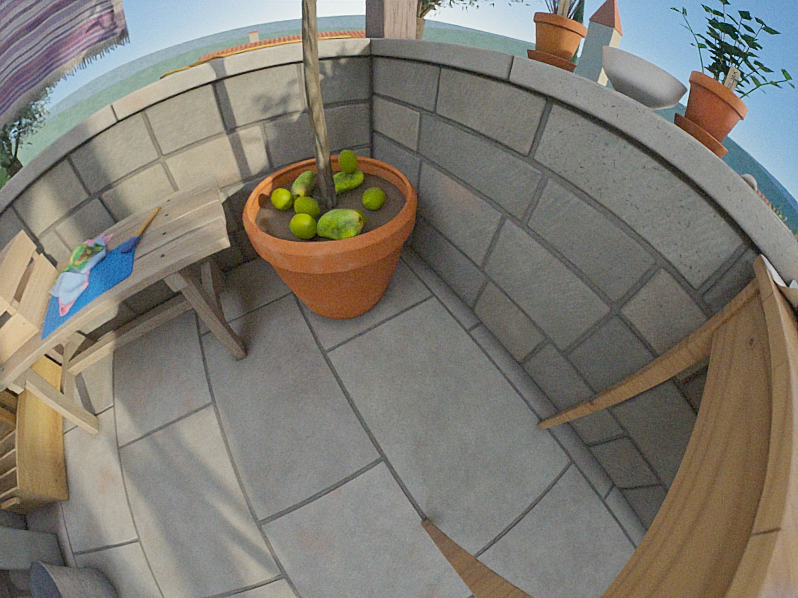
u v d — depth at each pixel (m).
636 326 0.412
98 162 0.444
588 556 0.439
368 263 0.608
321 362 0.825
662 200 0.285
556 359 0.662
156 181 0.618
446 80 0.546
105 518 0.407
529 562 0.464
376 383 0.791
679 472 0.120
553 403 0.733
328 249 0.541
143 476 0.538
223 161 0.723
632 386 0.378
